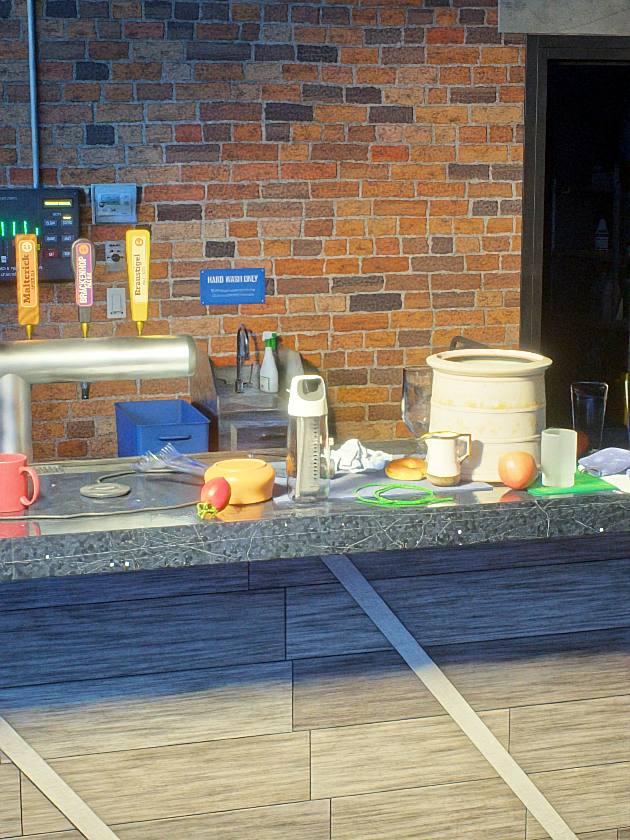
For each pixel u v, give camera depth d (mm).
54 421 6082
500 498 3086
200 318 6171
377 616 3280
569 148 10072
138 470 3205
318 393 3027
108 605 3121
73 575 2842
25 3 5779
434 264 6404
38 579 3071
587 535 3394
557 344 10291
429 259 6394
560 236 10162
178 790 3232
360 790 3348
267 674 3241
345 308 6331
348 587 3250
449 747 3390
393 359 6427
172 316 6139
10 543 2799
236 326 6218
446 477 3151
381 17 6161
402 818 3389
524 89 6376
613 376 9122
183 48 5968
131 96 5946
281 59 6080
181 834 3251
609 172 9823
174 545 2885
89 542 2839
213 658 3203
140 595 3135
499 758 3421
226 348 6222
